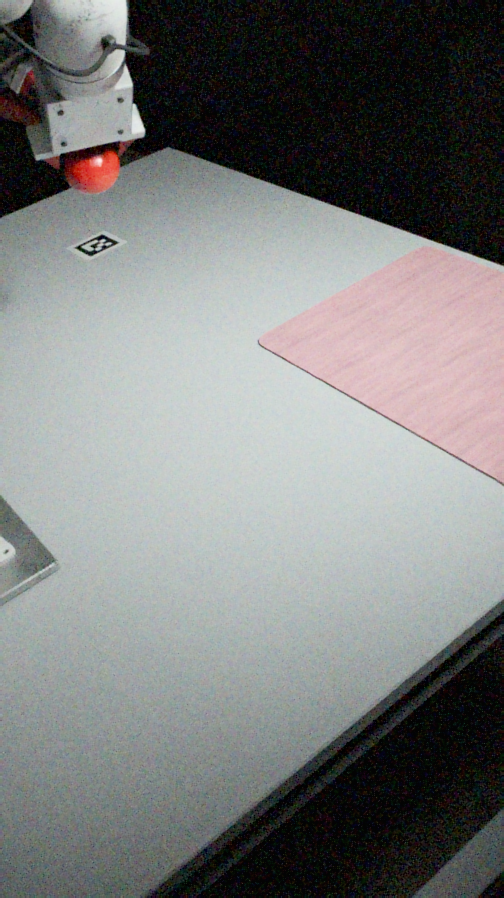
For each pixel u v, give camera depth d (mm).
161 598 691
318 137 4296
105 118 818
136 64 3551
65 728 610
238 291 1063
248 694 608
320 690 601
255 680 616
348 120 4367
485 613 631
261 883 1220
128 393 927
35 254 1244
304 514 739
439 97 4688
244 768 564
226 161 4024
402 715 642
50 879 528
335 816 1278
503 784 1275
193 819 543
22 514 799
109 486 811
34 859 539
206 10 3638
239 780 558
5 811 568
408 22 4332
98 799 564
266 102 4019
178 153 1471
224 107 3893
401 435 800
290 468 789
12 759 598
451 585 654
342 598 661
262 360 935
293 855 1244
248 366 930
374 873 1206
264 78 3957
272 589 680
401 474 759
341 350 921
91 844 541
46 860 537
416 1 4306
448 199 5091
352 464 779
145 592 699
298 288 1044
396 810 1271
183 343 988
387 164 4665
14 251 1264
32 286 1165
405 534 702
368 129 4475
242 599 677
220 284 1084
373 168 4615
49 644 673
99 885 520
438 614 635
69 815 558
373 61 4302
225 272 1107
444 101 4724
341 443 805
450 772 1303
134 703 617
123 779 572
